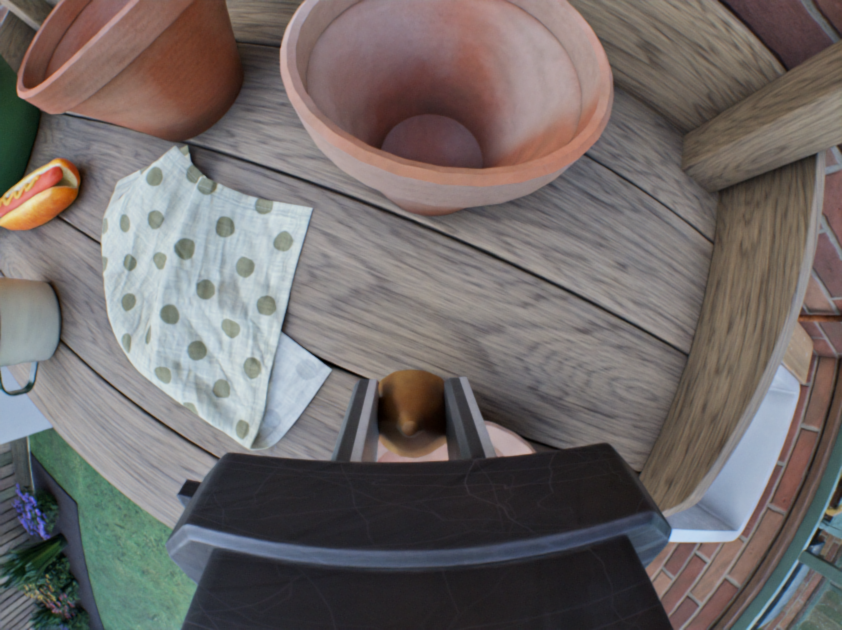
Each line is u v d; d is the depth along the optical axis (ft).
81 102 0.311
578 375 0.707
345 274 0.696
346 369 0.720
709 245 0.724
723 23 0.320
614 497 0.165
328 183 0.699
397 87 0.578
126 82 0.357
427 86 0.598
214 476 0.188
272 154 0.695
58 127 0.670
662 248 0.718
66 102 0.288
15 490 2.454
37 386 0.661
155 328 0.596
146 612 3.317
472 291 0.702
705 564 1.628
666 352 0.714
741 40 0.322
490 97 0.567
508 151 0.565
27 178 0.525
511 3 0.378
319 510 0.172
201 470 0.680
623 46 0.571
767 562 1.007
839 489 2.026
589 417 0.707
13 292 0.477
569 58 0.380
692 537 1.287
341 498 0.182
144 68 0.361
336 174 0.699
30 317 0.532
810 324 1.200
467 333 0.701
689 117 0.651
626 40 0.547
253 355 0.675
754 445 1.554
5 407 1.399
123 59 0.298
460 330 0.701
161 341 0.601
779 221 0.472
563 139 0.384
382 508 0.175
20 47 0.552
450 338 0.700
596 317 0.709
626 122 0.719
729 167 0.581
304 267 0.693
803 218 0.391
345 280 0.695
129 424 0.675
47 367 0.664
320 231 0.695
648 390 0.712
